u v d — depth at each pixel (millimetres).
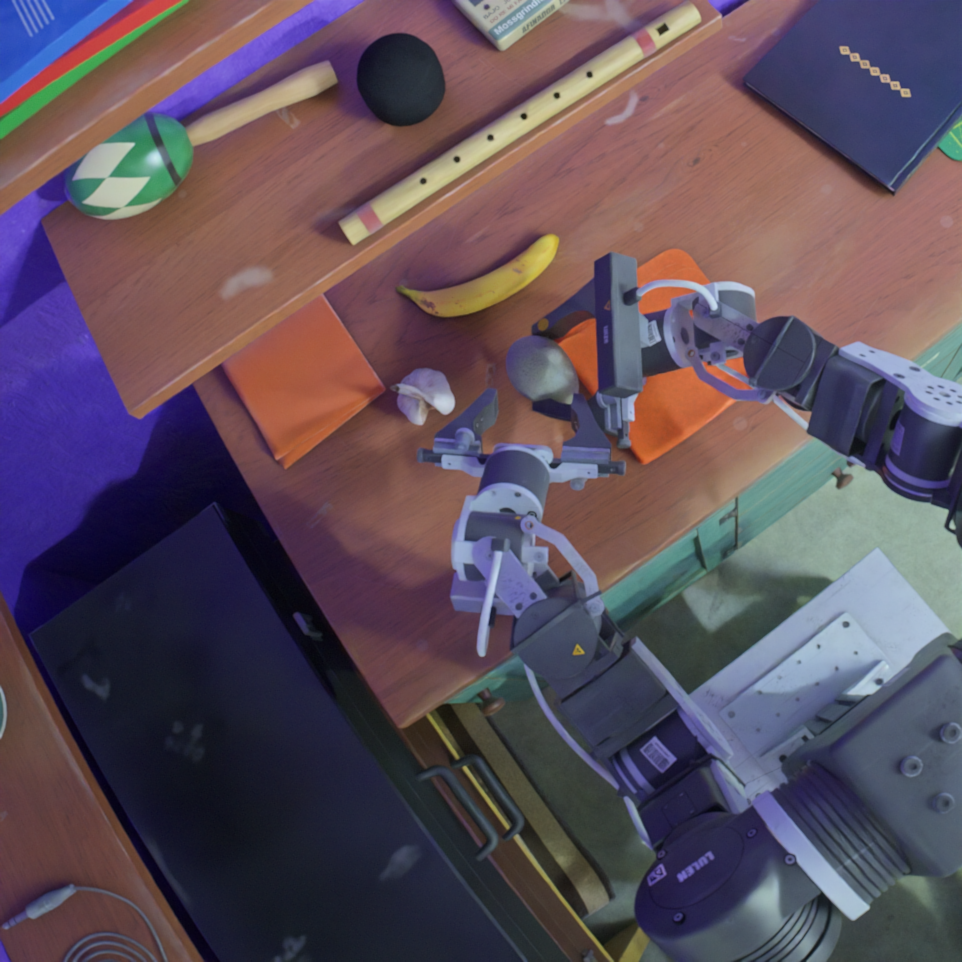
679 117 1289
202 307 837
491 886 1054
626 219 1239
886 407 901
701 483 1115
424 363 1176
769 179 1254
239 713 1068
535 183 1260
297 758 1048
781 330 944
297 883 989
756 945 581
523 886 1147
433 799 1119
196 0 596
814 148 1268
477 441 977
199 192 879
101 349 824
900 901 1582
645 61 916
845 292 1196
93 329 831
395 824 1020
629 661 830
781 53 1300
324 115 905
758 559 1839
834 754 617
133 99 574
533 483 918
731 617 1799
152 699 1071
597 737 815
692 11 912
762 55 1320
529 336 1092
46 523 1243
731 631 1789
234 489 1520
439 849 1011
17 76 542
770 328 953
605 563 1083
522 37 930
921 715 619
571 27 932
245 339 835
